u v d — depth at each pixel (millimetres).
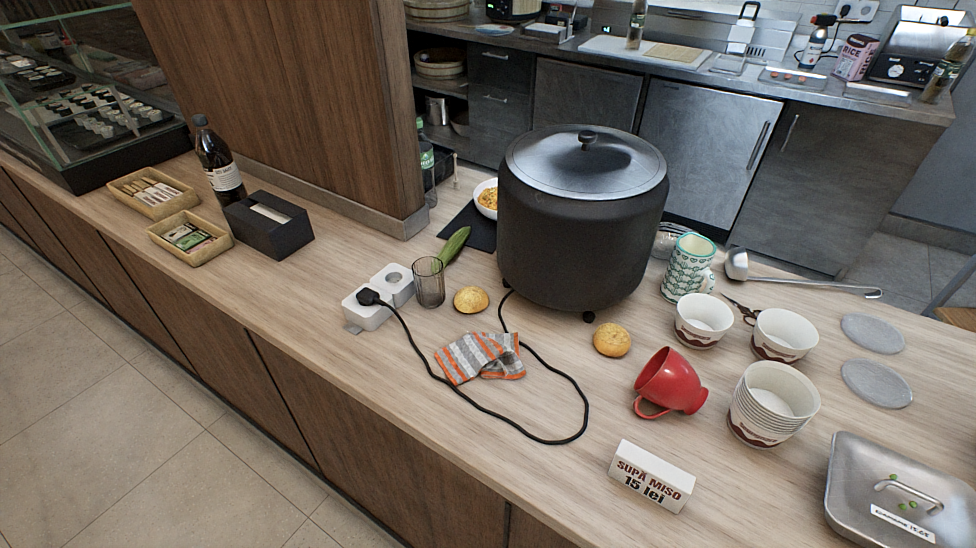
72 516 1570
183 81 1363
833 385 848
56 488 1641
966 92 2211
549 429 786
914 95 1950
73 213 1368
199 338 1376
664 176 840
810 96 1990
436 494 935
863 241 2209
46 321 2249
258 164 1378
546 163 829
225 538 1514
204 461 1712
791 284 1052
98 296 2116
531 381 860
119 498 1613
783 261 2527
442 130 3547
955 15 2033
